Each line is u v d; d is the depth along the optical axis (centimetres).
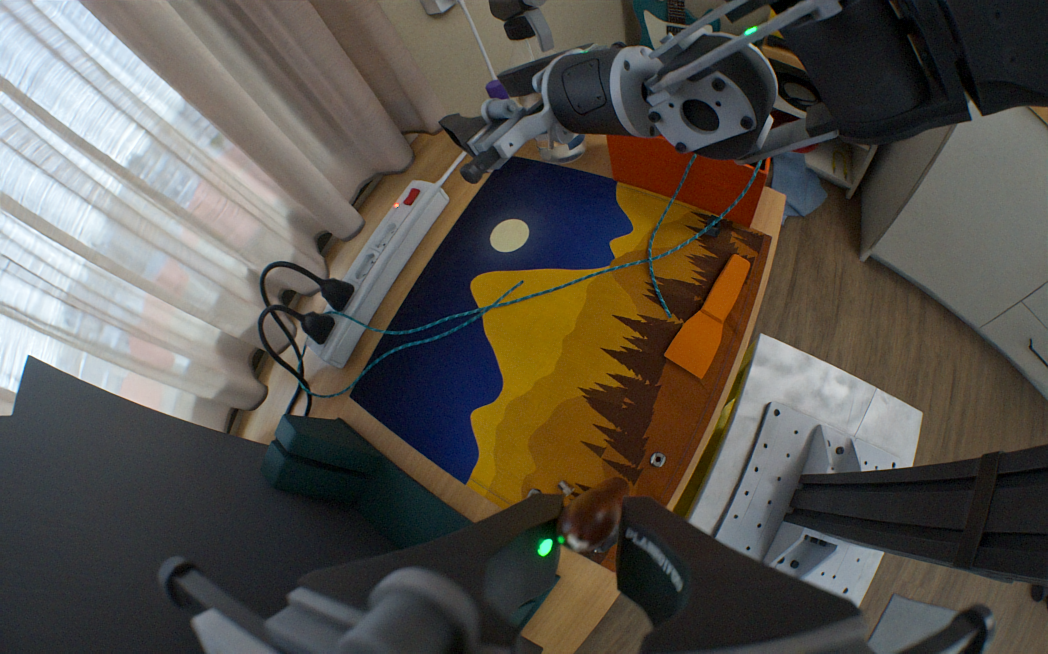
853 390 35.8
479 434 36.3
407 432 38.5
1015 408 41.3
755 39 7.1
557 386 35.7
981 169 25.4
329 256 51.7
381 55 33.6
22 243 9.4
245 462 27.8
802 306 83.7
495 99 19.1
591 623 27.5
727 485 38.1
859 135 8.6
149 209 24.0
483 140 19.2
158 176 19.3
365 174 46.4
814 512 28.2
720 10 8.9
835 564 28.9
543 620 28.7
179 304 27.3
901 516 13.5
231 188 29.2
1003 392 46.0
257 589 14.7
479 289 41.6
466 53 54.0
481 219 44.9
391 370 41.5
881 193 67.4
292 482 29.1
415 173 52.0
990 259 35.9
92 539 6.9
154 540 11.0
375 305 44.1
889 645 40.5
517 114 19.6
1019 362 38.9
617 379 34.4
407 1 38.2
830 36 6.1
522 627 27.8
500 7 25.4
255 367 47.0
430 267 44.6
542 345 37.5
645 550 8.7
